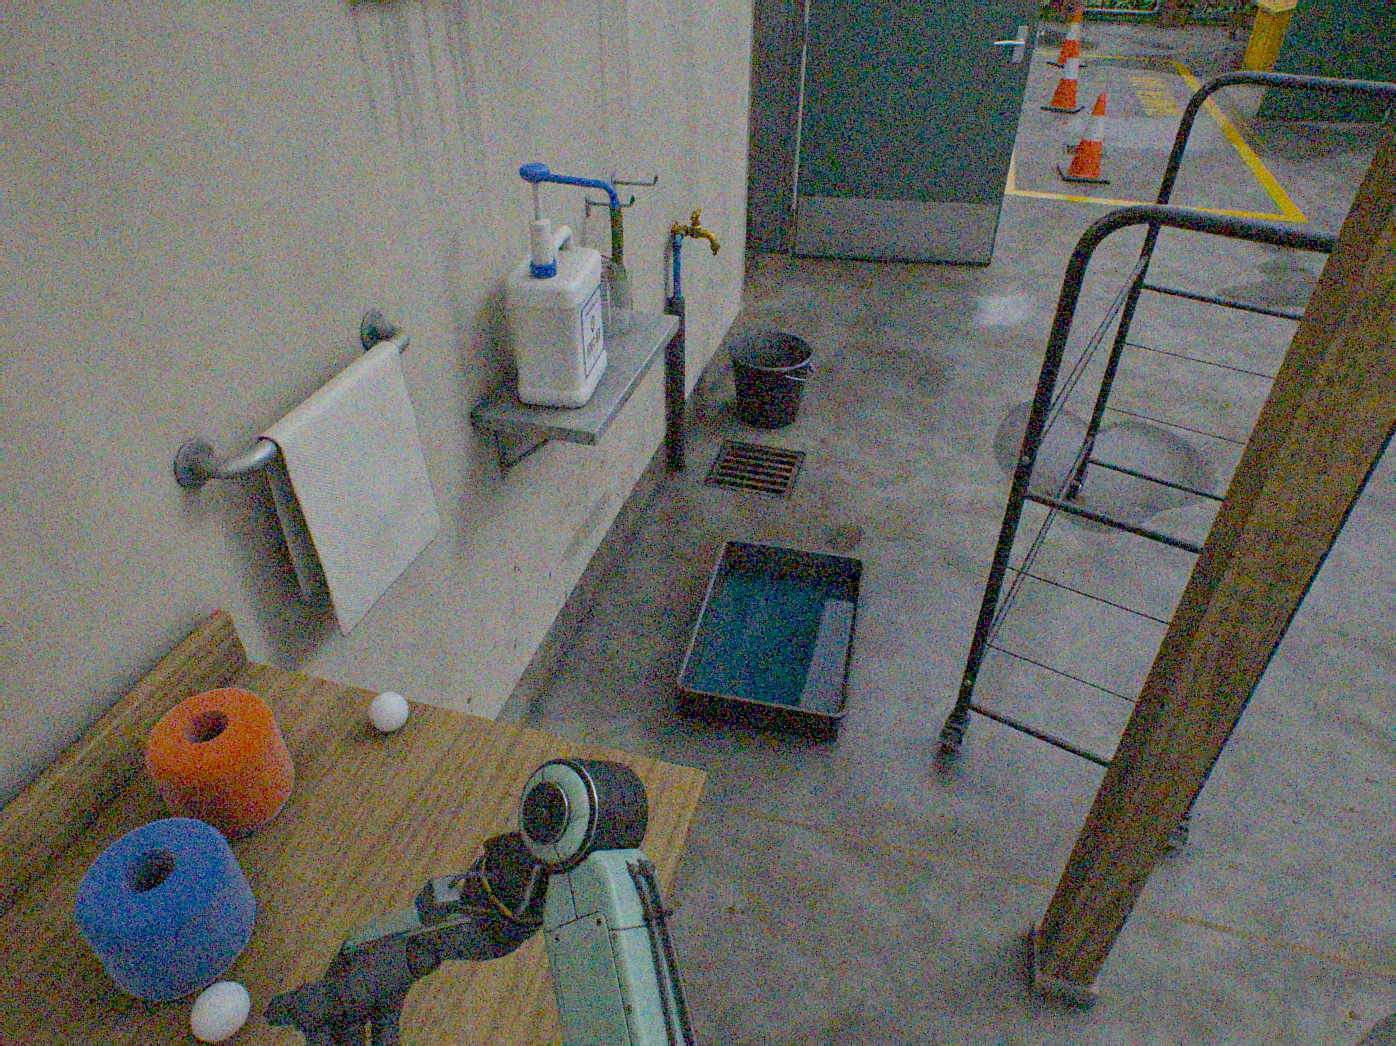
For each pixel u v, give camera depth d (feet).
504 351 5.613
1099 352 12.377
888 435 10.536
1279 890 5.985
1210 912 5.850
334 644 4.371
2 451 2.619
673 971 1.841
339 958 2.142
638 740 6.907
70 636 2.938
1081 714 7.175
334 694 3.461
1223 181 18.967
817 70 13.308
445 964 2.635
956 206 14.304
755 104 15.175
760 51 13.468
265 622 3.853
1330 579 8.563
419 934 2.024
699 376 10.573
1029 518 9.273
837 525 9.129
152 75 2.888
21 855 2.760
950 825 6.342
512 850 1.990
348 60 3.766
